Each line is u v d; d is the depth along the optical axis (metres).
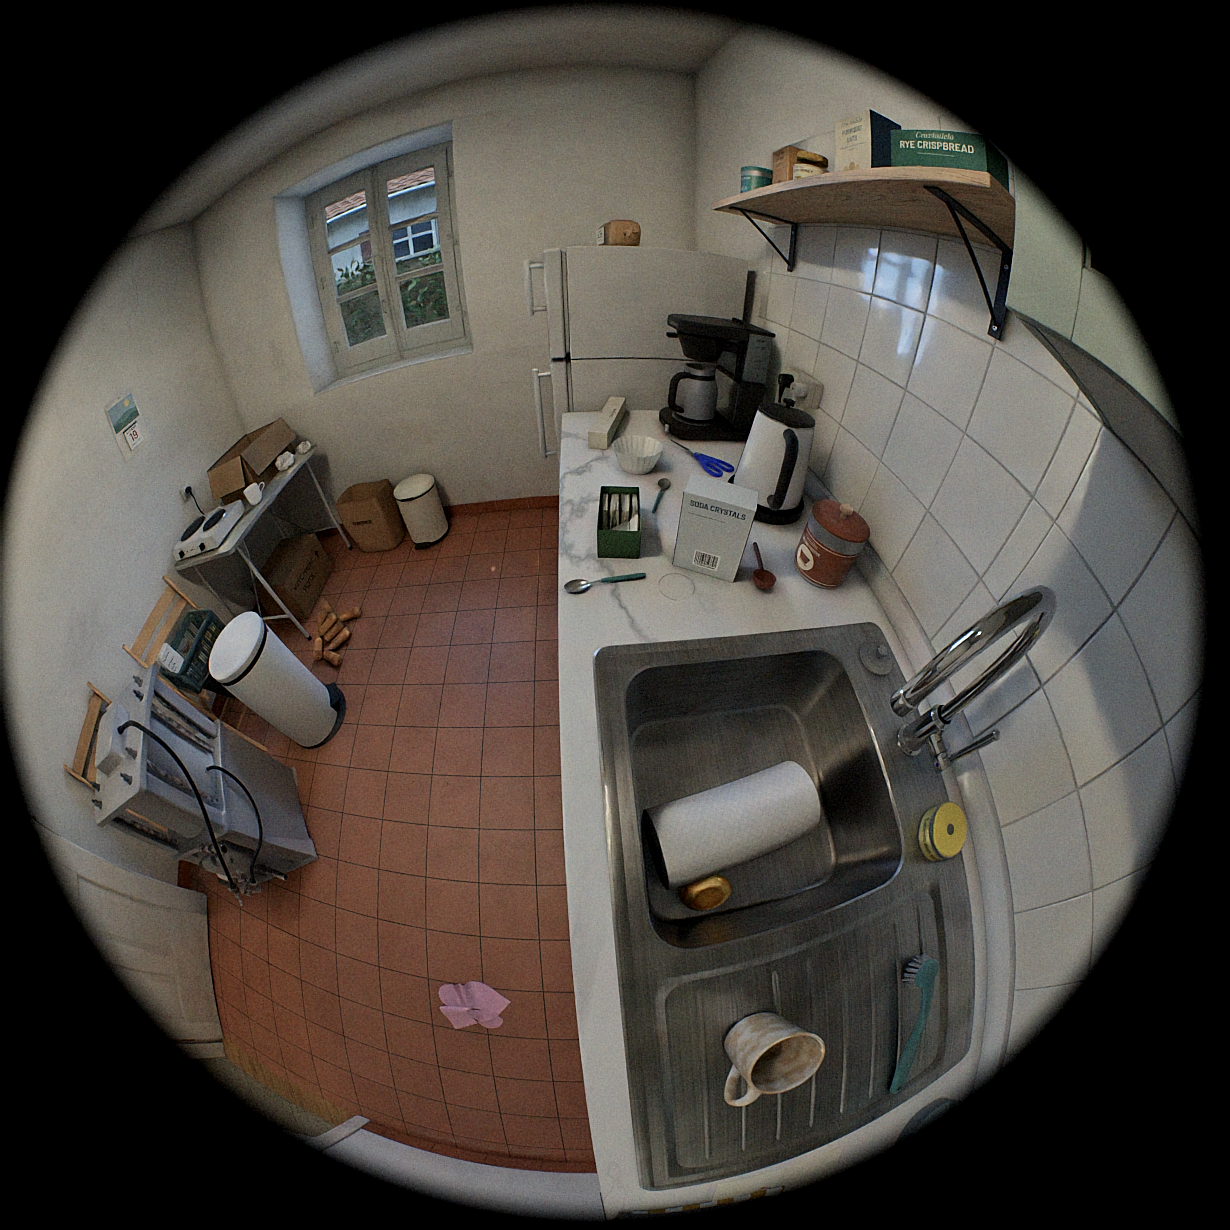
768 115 0.282
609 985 0.264
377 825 1.114
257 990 0.477
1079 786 0.138
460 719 1.418
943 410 0.360
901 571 0.536
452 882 1.012
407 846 1.078
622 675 0.512
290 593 1.590
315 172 0.465
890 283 0.349
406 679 1.528
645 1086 0.167
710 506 0.532
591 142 0.701
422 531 1.996
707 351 0.791
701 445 0.948
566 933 0.920
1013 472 0.260
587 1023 0.232
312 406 1.513
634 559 0.658
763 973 0.259
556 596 1.823
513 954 0.860
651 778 0.577
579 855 0.365
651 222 1.053
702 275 0.782
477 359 1.540
